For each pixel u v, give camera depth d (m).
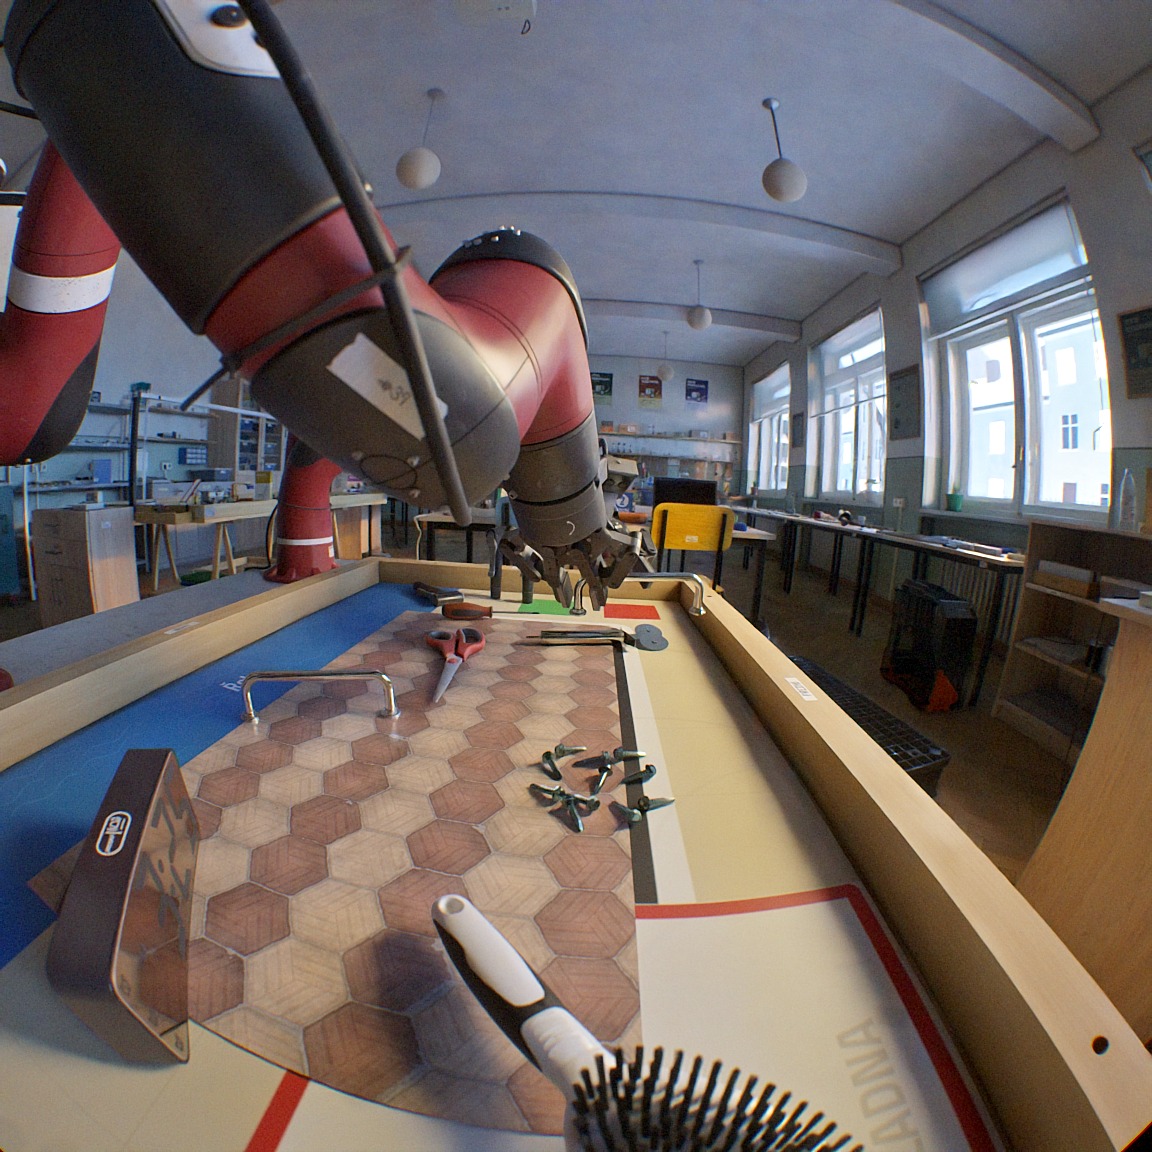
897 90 1.284
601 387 8.129
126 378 3.212
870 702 1.489
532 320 0.199
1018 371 2.015
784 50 1.304
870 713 1.417
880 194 2.313
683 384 8.020
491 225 3.313
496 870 0.214
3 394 0.181
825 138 1.929
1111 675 0.494
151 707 0.305
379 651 0.528
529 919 0.181
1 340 0.164
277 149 0.083
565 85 1.856
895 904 0.155
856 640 2.708
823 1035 0.098
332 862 0.200
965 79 0.863
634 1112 0.068
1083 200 0.930
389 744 0.332
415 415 0.147
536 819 0.262
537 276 0.219
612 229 3.329
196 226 0.084
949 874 0.133
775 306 4.947
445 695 0.430
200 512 1.726
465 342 0.148
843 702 1.531
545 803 0.279
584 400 0.296
